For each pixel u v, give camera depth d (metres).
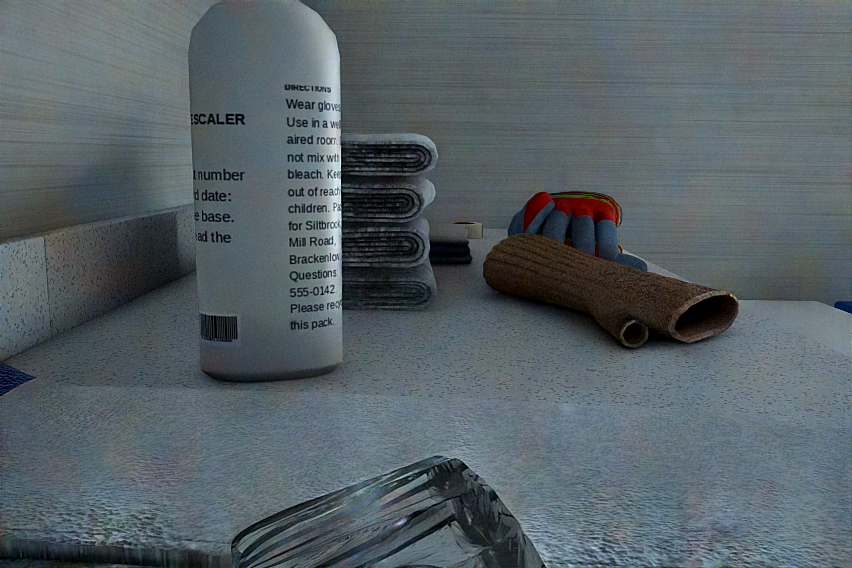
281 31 0.432
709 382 0.476
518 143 1.491
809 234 1.520
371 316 0.661
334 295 0.474
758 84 1.472
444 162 1.497
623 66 1.466
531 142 1.491
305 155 0.448
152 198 0.839
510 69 1.468
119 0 0.744
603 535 0.257
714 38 1.457
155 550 0.243
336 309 0.477
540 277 0.700
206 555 0.241
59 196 0.629
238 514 0.269
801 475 0.313
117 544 0.247
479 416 0.378
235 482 0.300
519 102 1.478
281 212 0.448
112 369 0.488
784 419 0.382
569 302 0.674
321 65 0.445
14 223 0.561
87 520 0.263
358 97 1.477
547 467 0.318
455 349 0.550
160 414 0.377
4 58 0.545
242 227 0.444
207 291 0.453
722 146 1.491
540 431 0.360
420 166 0.665
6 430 0.353
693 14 1.450
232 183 0.440
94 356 0.519
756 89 1.473
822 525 0.270
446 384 0.465
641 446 0.342
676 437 0.354
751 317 0.676
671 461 0.326
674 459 0.328
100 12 0.702
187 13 0.951
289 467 0.315
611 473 0.313
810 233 1.520
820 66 1.466
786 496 0.293
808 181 1.502
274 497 0.287
